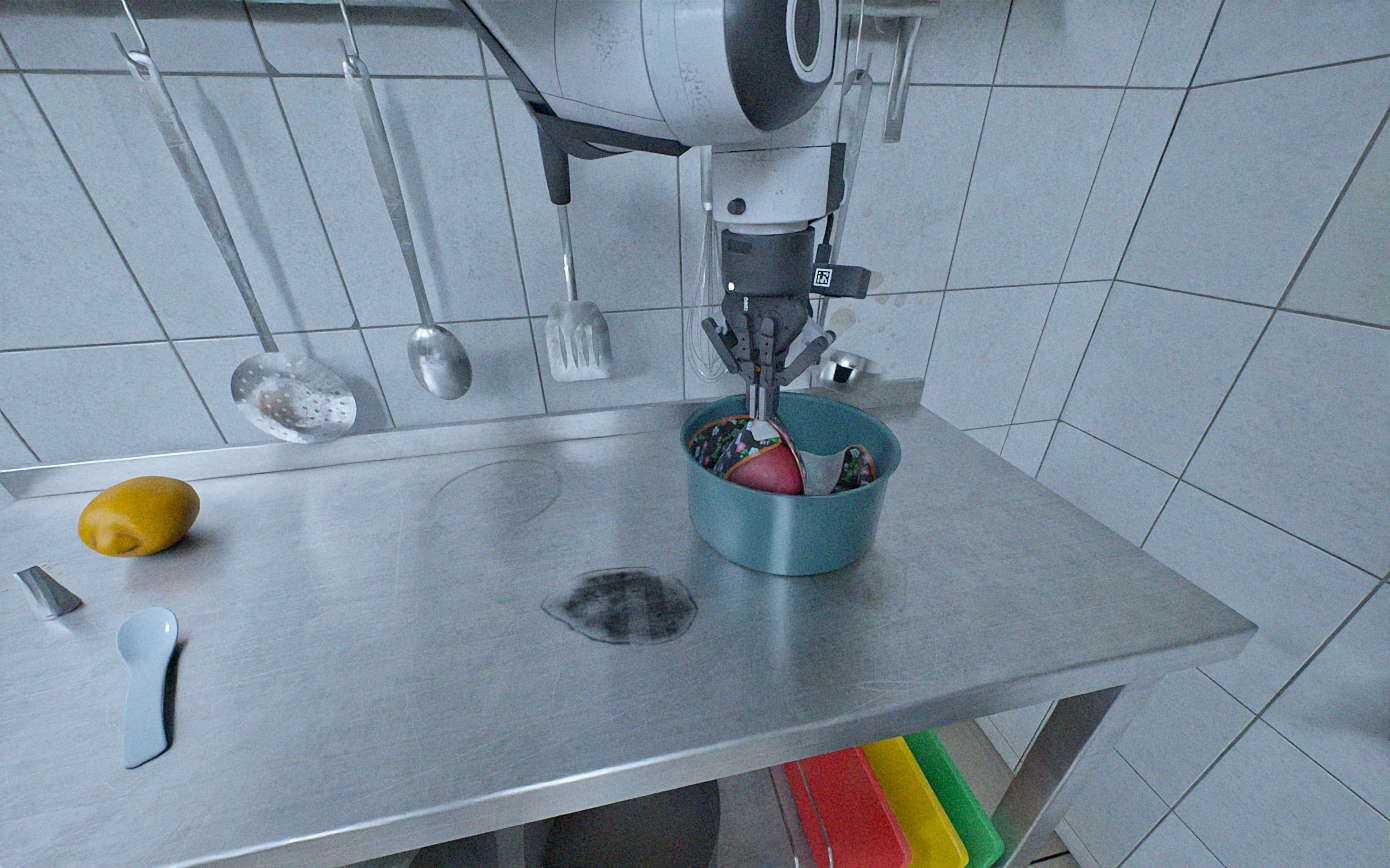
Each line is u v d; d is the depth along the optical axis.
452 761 0.289
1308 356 0.540
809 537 0.395
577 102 0.266
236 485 0.568
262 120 0.461
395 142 0.488
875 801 0.641
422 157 0.498
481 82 0.479
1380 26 0.469
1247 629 0.363
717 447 0.555
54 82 0.422
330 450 0.595
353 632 0.375
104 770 0.288
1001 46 0.557
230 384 0.510
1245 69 0.566
